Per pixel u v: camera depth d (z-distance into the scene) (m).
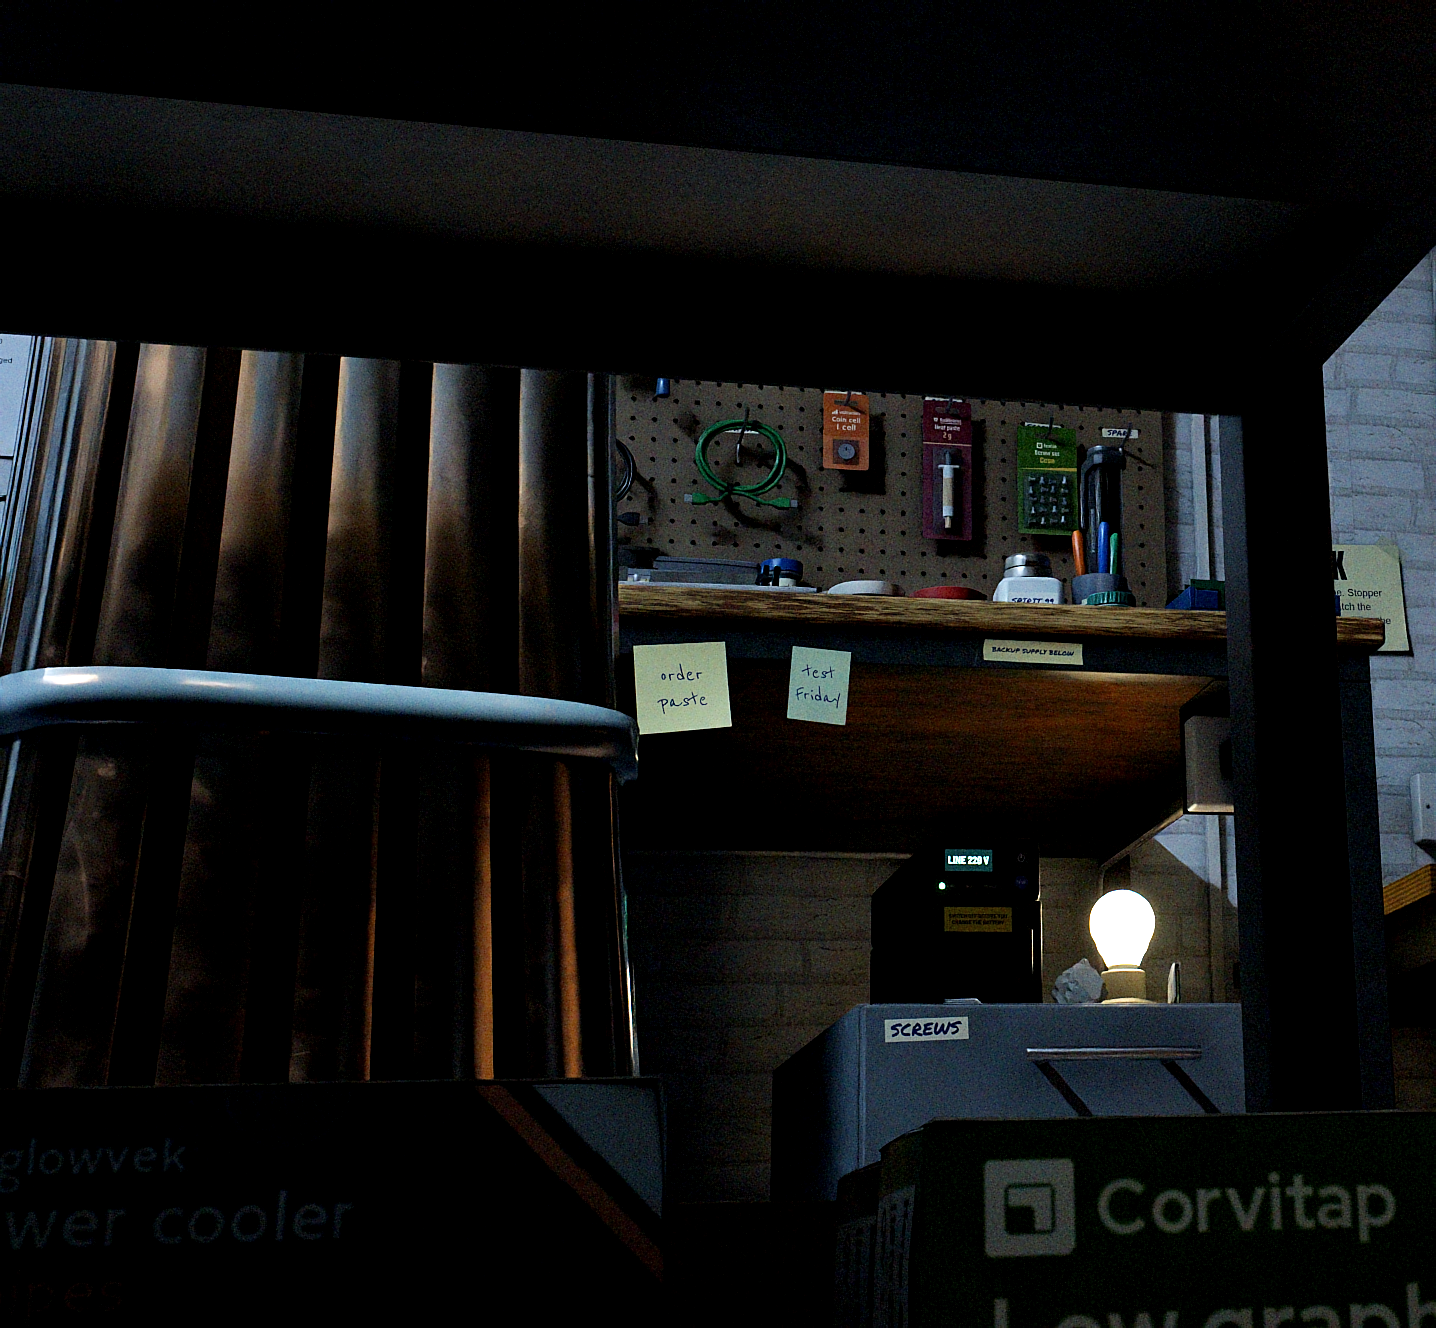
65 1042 1.143
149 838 1.200
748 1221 0.968
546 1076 1.228
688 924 3.085
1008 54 0.753
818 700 2.315
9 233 1.102
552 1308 0.476
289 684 1.238
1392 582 3.502
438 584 1.298
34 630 1.235
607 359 1.161
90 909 1.170
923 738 2.753
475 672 1.290
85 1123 0.469
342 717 1.245
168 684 1.214
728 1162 3.009
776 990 3.089
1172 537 3.434
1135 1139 0.419
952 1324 0.402
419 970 1.218
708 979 3.071
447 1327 0.471
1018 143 0.807
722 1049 3.049
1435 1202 0.428
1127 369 1.235
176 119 1.032
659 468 3.237
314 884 1.212
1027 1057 2.244
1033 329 1.228
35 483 1.286
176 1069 1.152
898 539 3.298
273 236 1.137
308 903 1.207
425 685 1.275
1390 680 3.458
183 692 1.216
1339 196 0.853
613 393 1.421
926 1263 0.404
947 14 0.730
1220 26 0.743
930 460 3.325
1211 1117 0.425
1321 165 0.831
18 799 1.196
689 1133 3.007
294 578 1.288
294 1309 0.466
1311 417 1.222
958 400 3.385
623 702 2.562
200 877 1.191
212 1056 1.161
